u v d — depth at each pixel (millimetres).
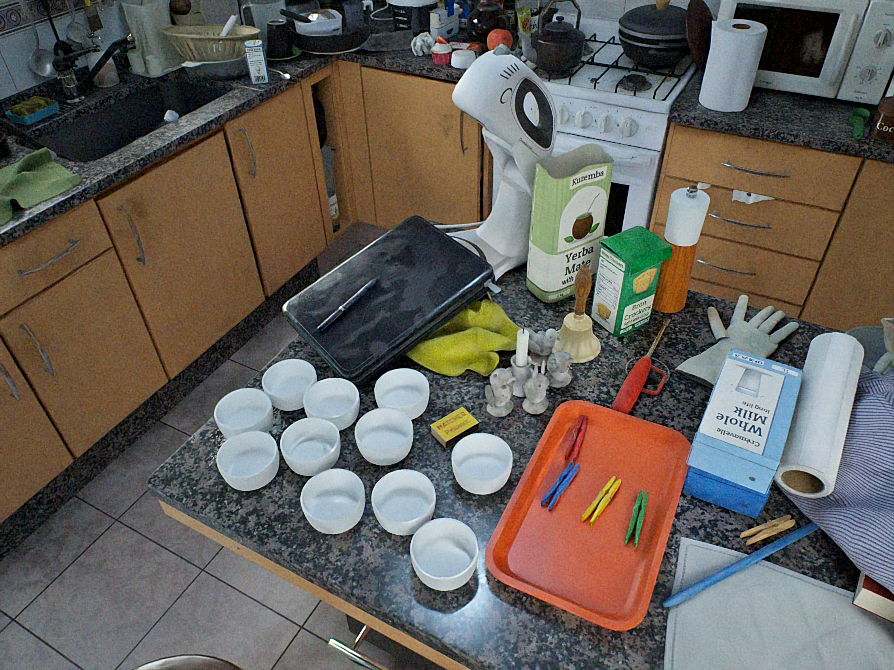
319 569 819
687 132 1917
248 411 1009
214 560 1833
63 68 1979
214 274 2153
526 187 1198
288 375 1058
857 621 750
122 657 1643
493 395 968
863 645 730
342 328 1079
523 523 855
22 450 1730
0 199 1544
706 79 1860
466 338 1052
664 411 994
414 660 1575
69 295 1716
